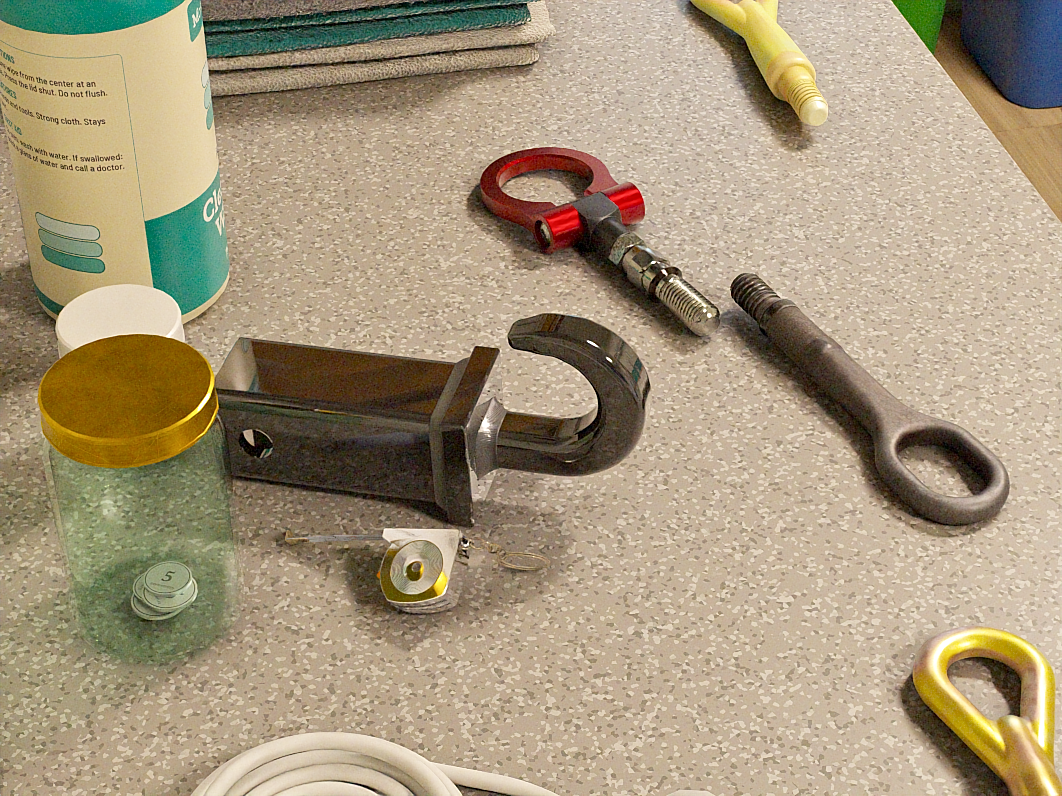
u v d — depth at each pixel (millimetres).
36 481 1016
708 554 975
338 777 857
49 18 985
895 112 1277
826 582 960
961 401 1061
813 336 1068
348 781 858
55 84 1008
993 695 906
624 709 900
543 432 976
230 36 1282
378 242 1172
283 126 1267
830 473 1019
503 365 1086
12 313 1122
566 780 870
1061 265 1153
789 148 1246
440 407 967
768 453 1031
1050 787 837
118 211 1051
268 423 986
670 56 1330
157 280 1082
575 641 932
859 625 939
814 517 994
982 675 915
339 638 934
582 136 1257
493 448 978
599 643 931
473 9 1305
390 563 944
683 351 1094
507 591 956
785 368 1083
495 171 1207
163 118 1033
